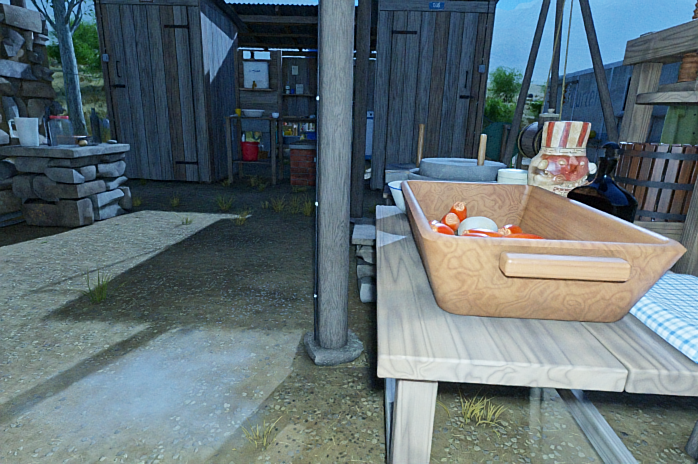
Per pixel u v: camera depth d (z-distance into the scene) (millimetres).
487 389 1291
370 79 8506
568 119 8627
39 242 2567
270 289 1985
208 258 2385
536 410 1203
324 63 1185
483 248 486
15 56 2918
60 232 2792
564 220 748
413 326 519
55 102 3265
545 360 454
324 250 1337
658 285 667
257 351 1457
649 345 492
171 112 4730
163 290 1933
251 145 5081
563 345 486
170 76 4621
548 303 526
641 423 1165
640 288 505
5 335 1504
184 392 1229
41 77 3153
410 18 4334
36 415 1116
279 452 1019
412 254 802
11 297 1807
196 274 2140
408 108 4584
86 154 2856
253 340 1527
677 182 1448
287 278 2128
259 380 1297
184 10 4426
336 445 1049
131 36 4526
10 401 1166
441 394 1260
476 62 4438
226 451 1018
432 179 1634
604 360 458
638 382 444
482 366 449
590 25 2172
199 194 4293
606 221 630
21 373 1291
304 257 2459
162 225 3055
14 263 2205
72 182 2809
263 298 1884
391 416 859
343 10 1142
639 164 1519
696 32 1367
